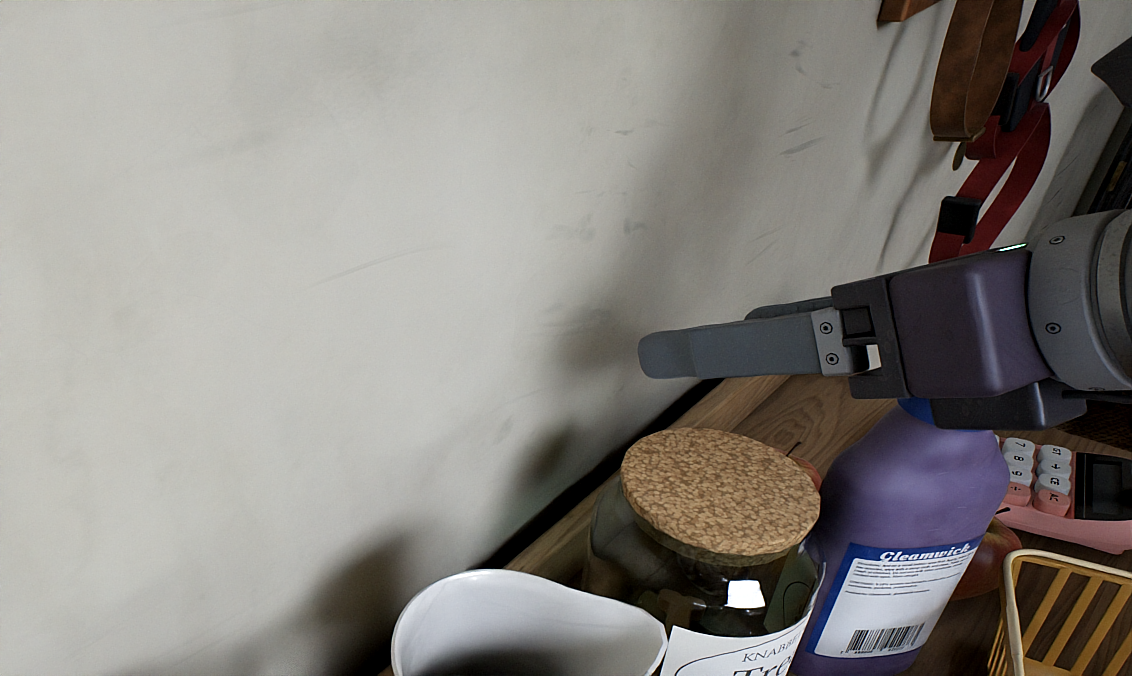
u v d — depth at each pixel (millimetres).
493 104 357
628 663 314
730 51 480
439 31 318
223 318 303
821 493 417
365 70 301
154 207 265
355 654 470
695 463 413
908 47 681
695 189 522
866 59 629
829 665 453
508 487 514
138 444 300
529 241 419
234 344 312
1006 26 653
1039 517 520
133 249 266
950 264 281
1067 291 261
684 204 520
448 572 506
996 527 477
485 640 367
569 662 344
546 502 562
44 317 255
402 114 323
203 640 372
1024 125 769
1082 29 1115
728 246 595
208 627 370
